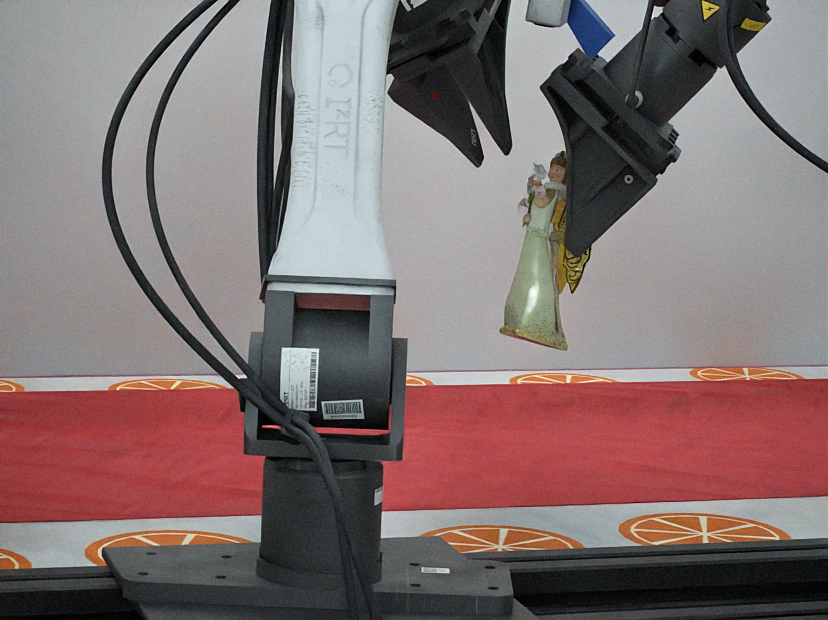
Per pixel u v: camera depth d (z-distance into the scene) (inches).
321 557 46.55
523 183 82.38
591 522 61.90
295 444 46.58
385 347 46.83
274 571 46.76
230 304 80.01
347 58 47.83
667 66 60.61
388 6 48.18
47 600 48.03
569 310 83.68
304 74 47.88
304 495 46.39
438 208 81.62
